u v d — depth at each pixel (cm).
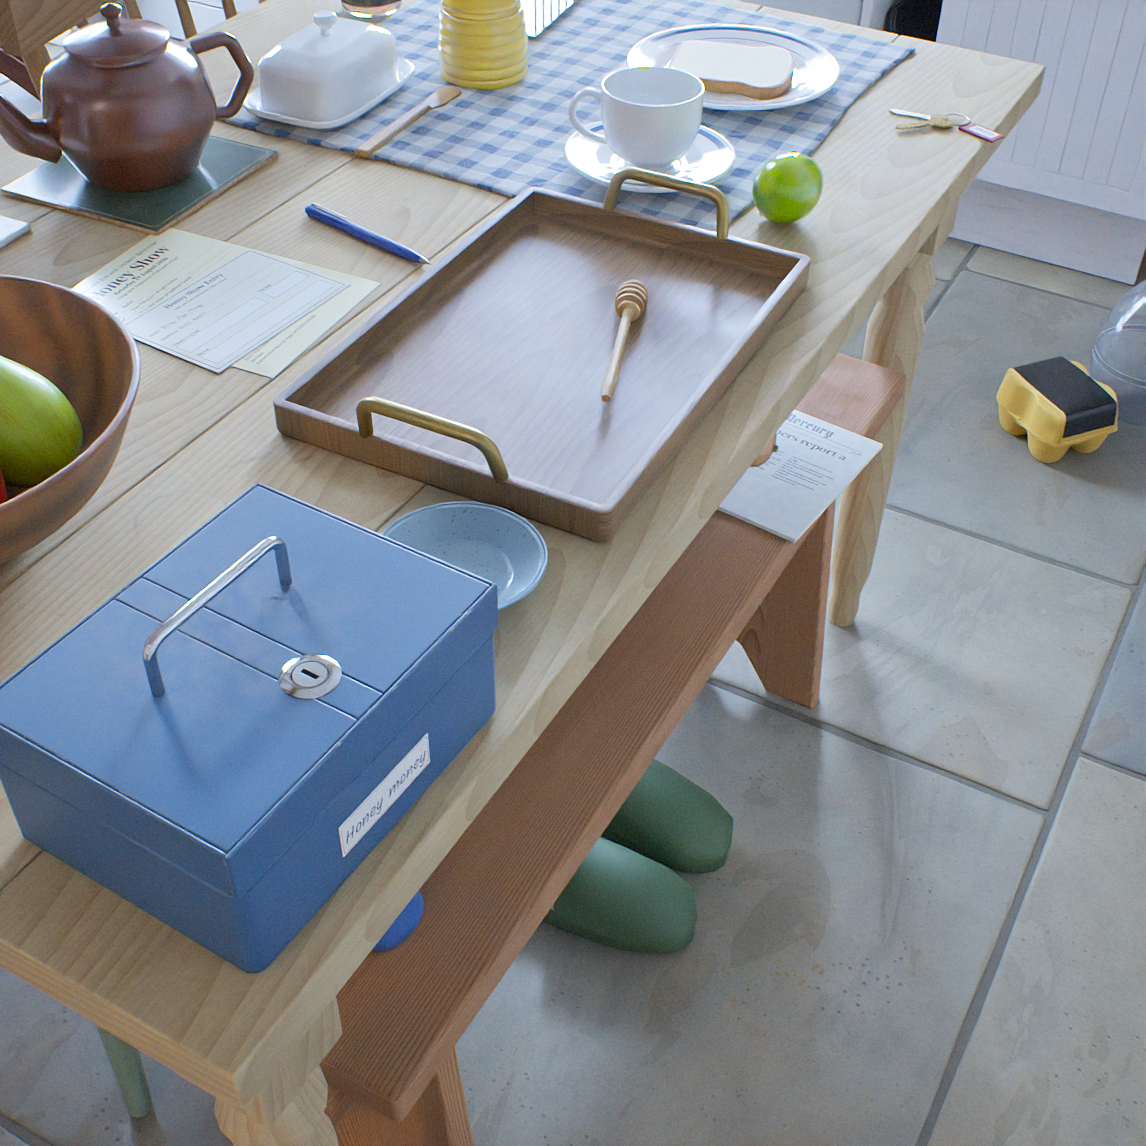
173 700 64.5
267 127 131.0
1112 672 187.2
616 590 84.4
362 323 106.2
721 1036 146.1
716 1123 138.9
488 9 133.6
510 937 102.3
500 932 102.5
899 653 189.2
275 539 68.3
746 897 159.3
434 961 100.6
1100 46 237.2
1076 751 176.9
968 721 180.1
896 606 196.2
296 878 63.6
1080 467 221.0
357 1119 121.3
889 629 192.6
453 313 106.4
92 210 118.0
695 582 131.6
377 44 132.9
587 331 104.8
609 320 106.0
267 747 62.5
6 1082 140.4
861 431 150.1
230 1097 62.1
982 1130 138.7
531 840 108.8
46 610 82.1
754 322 102.4
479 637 71.2
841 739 177.5
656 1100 140.6
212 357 102.2
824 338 105.8
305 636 67.8
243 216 118.6
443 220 118.6
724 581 131.7
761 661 180.6
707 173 121.8
